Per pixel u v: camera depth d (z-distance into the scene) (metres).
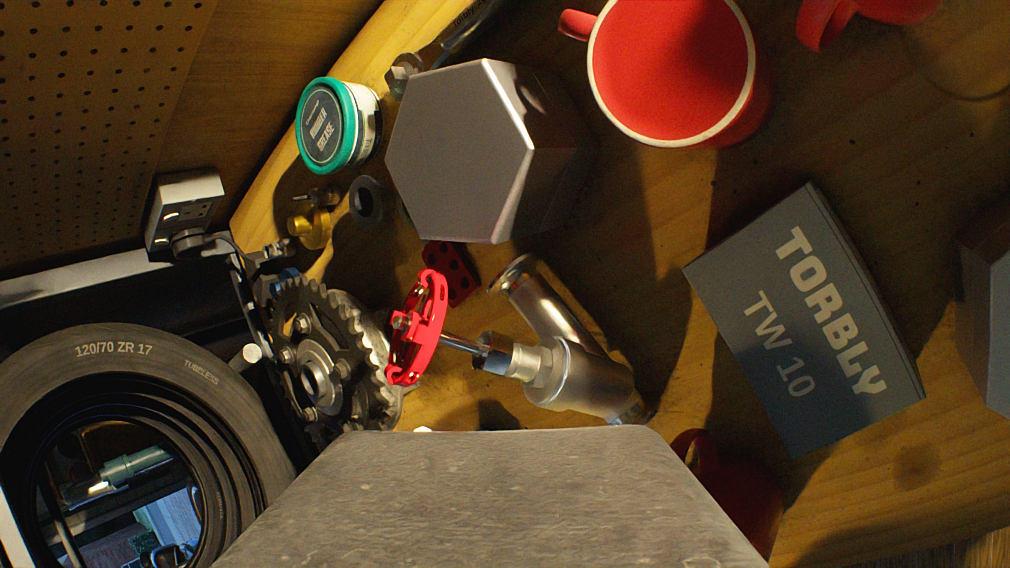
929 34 0.190
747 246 0.240
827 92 0.236
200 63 0.388
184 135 0.476
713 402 0.320
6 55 0.220
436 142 0.307
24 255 0.445
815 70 0.237
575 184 0.335
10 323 0.508
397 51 0.425
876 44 0.211
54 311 0.659
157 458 1.346
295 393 0.540
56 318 0.687
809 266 0.222
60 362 0.523
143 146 0.423
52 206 0.405
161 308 0.962
